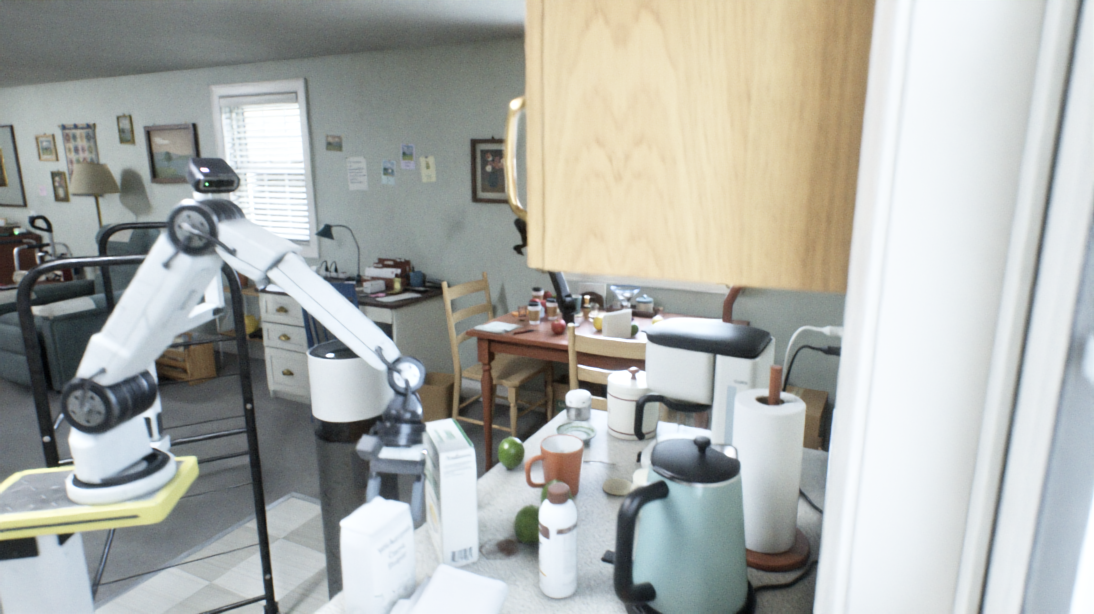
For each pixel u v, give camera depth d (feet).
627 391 4.360
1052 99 1.006
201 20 10.187
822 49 1.566
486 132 11.975
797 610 2.731
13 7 9.407
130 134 16.589
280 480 9.791
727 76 1.675
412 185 12.972
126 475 2.952
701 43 1.688
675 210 1.805
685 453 2.631
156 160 16.383
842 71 1.556
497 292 12.561
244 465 10.280
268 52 12.972
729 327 3.824
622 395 4.385
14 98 18.756
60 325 12.865
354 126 13.340
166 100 15.798
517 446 3.941
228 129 15.190
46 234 19.418
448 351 13.057
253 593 7.187
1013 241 1.120
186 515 8.793
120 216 17.573
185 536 8.292
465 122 12.134
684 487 2.470
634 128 1.812
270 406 12.834
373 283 12.342
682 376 3.628
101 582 7.365
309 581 7.400
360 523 2.544
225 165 4.216
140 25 10.562
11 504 2.895
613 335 8.914
